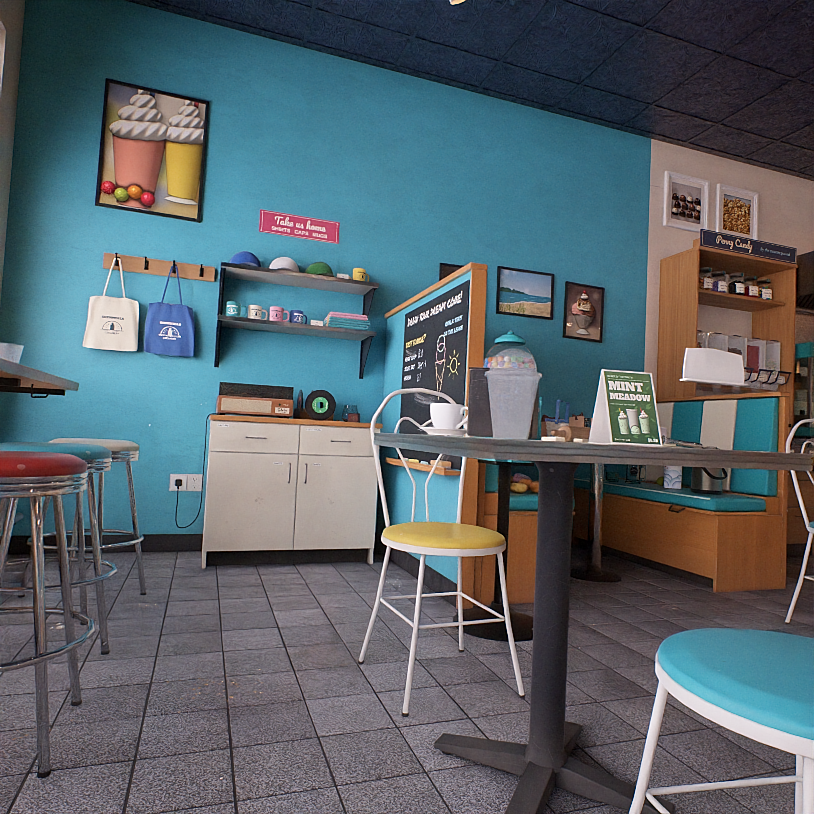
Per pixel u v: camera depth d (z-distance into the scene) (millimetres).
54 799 1153
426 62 3854
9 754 1298
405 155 3963
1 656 1819
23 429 3183
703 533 3191
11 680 1659
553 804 1215
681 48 3600
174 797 1177
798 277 4629
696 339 4273
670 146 4722
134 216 3396
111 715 1490
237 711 1543
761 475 3289
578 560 3725
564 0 3248
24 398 3188
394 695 1683
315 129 3763
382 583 1888
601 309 4439
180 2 3414
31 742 1350
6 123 3082
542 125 4328
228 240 3566
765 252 4504
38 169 3241
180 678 1726
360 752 1376
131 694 1610
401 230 3938
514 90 4114
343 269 3798
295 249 3699
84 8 3340
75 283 3286
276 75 3690
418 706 1622
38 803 1139
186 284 3479
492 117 4192
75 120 3309
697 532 3230
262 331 3617
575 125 4425
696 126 4469
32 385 2598
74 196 3296
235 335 3564
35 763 1270
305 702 1617
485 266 2639
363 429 3330
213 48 3568
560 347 4326
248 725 1474
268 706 1579
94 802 1150
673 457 993
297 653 1961
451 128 4082
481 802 1210
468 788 1256
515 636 2190
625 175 4566
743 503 3153
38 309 3222
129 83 3390
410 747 1412
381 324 3873
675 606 2765
